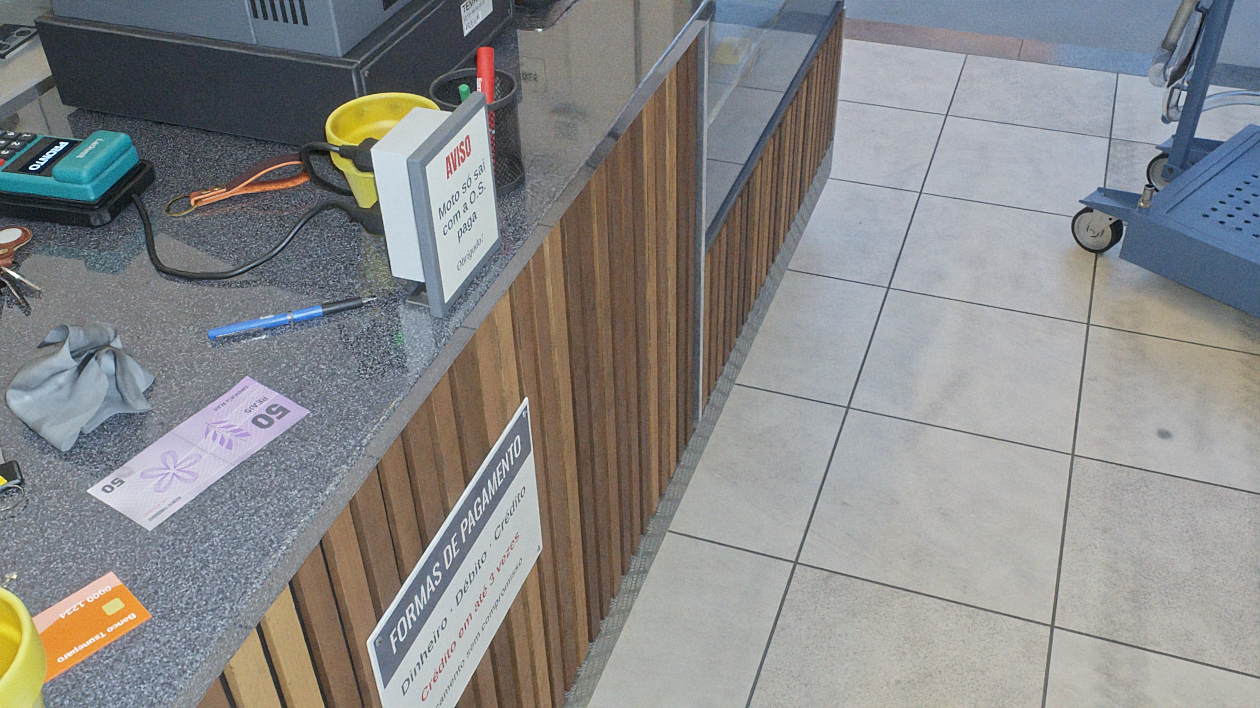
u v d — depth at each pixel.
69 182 1.125
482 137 1.029
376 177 0.986
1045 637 1.892
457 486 1.106
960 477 2.168
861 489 2.150
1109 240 2.656
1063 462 2.192
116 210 1.148
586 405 1.418
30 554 0.828
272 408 0.938
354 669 1.003
